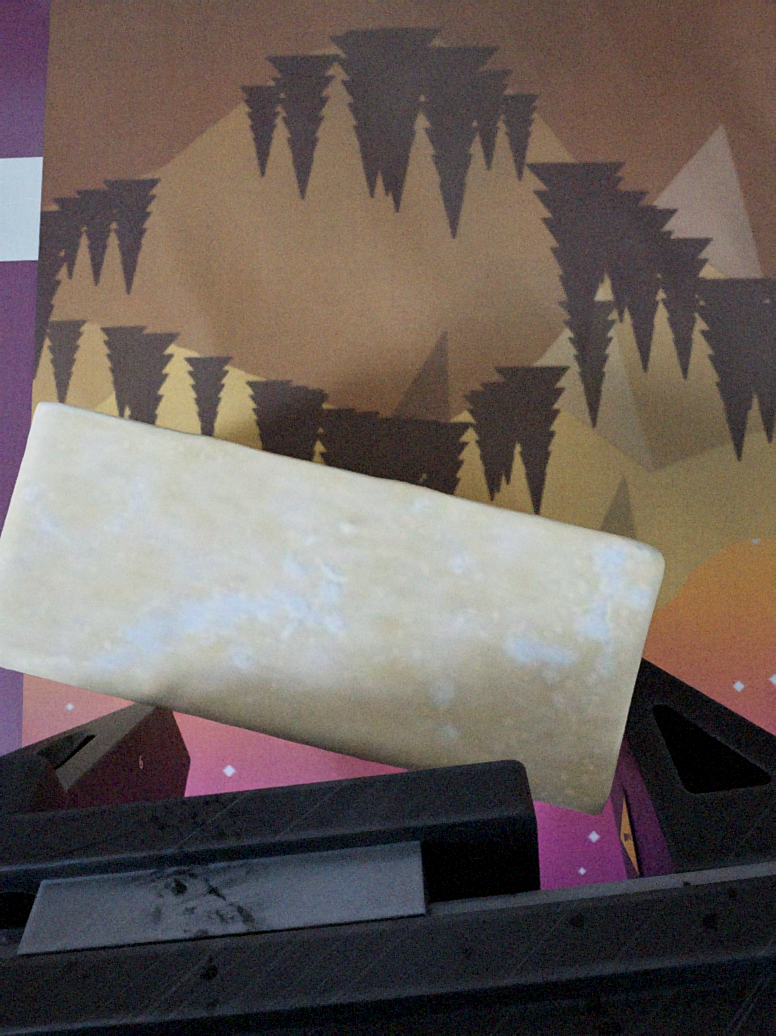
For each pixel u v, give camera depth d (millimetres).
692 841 106
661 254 179
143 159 183
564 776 115
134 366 178
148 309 179
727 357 176
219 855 85
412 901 79
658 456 174
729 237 179
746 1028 67
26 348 181
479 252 179
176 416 177
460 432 176
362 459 175
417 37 185
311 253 180
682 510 173
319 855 85
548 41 184
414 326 178
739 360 176
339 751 117
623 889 83
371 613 117
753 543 172
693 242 179
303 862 84
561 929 72
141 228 181
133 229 181
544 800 117
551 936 72
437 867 87
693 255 179
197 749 170
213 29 186
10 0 189
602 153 181
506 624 117
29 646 117
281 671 116
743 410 175
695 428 175
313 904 80
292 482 119
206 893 83
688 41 184
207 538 118
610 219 180
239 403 177
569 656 116
